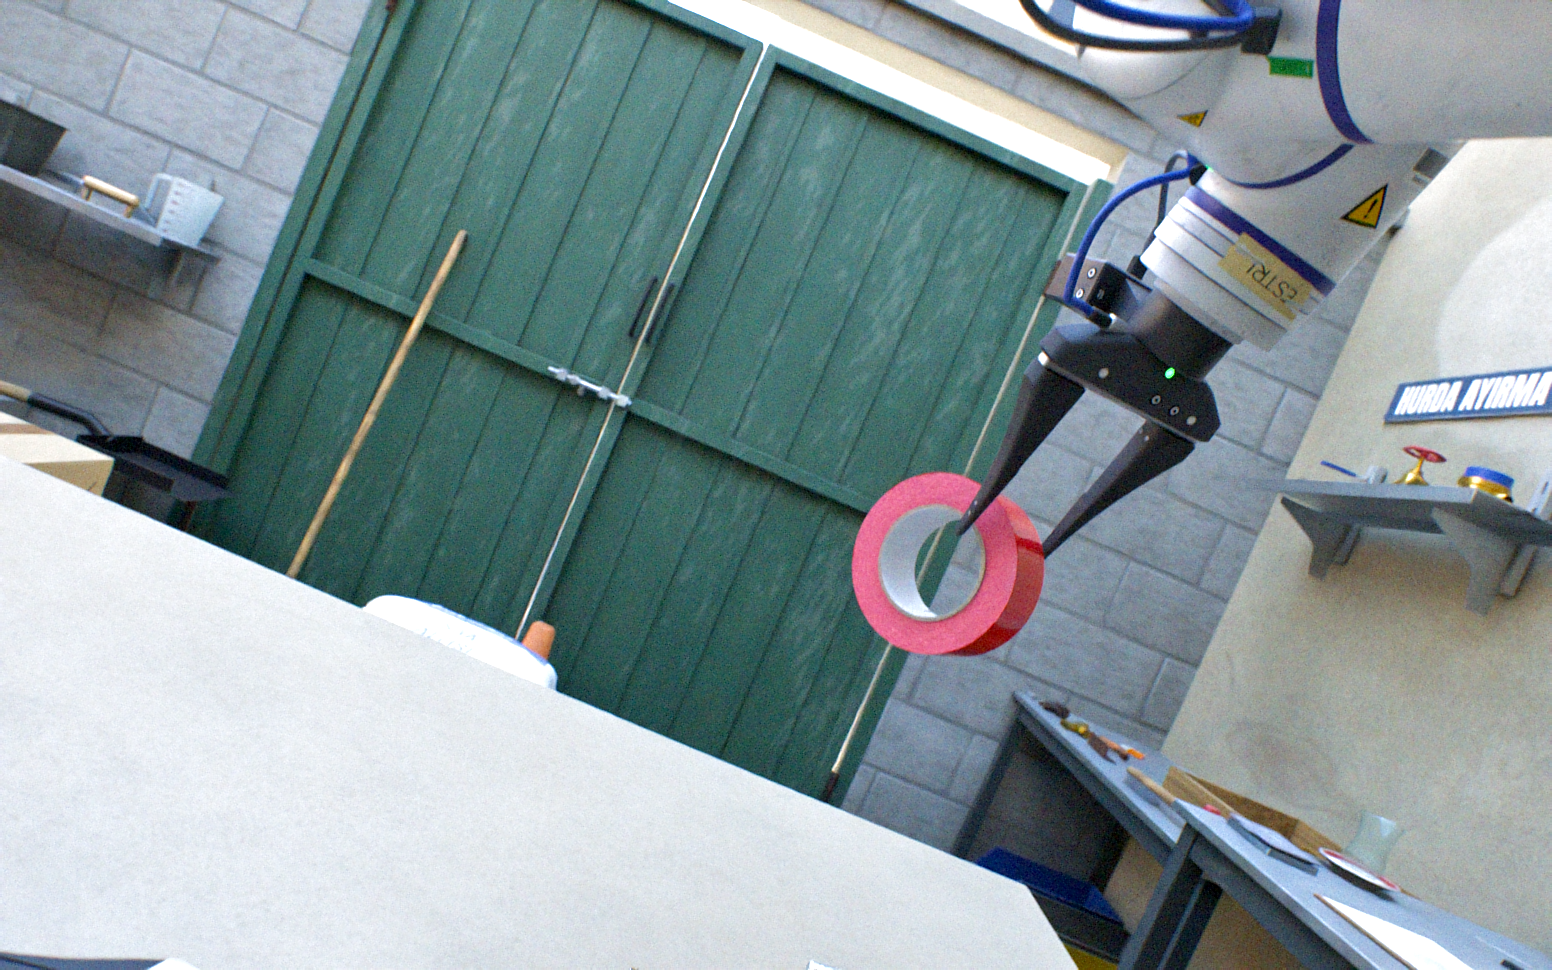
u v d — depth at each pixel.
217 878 0.558
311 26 2.481
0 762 0.575
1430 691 1.764
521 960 0.606
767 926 0.791
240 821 0.622
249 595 1.023
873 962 0.807
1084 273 0.625
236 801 0.642
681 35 2.526
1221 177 0.517
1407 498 1.696
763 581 2.613
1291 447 2.565
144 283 2.518
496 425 2.583
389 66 2.500
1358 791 1.836
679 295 2.566
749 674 2.621
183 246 2.482
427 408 2.573
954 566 2.579
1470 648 1.715
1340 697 1.997
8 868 0.494
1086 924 2.274
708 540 2.605
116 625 0.819
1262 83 0.400
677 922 0.736
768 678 2.628
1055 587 2.583
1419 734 1.747
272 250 2.518
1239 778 2.217
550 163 2.543
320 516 2.398
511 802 0.815
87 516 1.044
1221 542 2.579
